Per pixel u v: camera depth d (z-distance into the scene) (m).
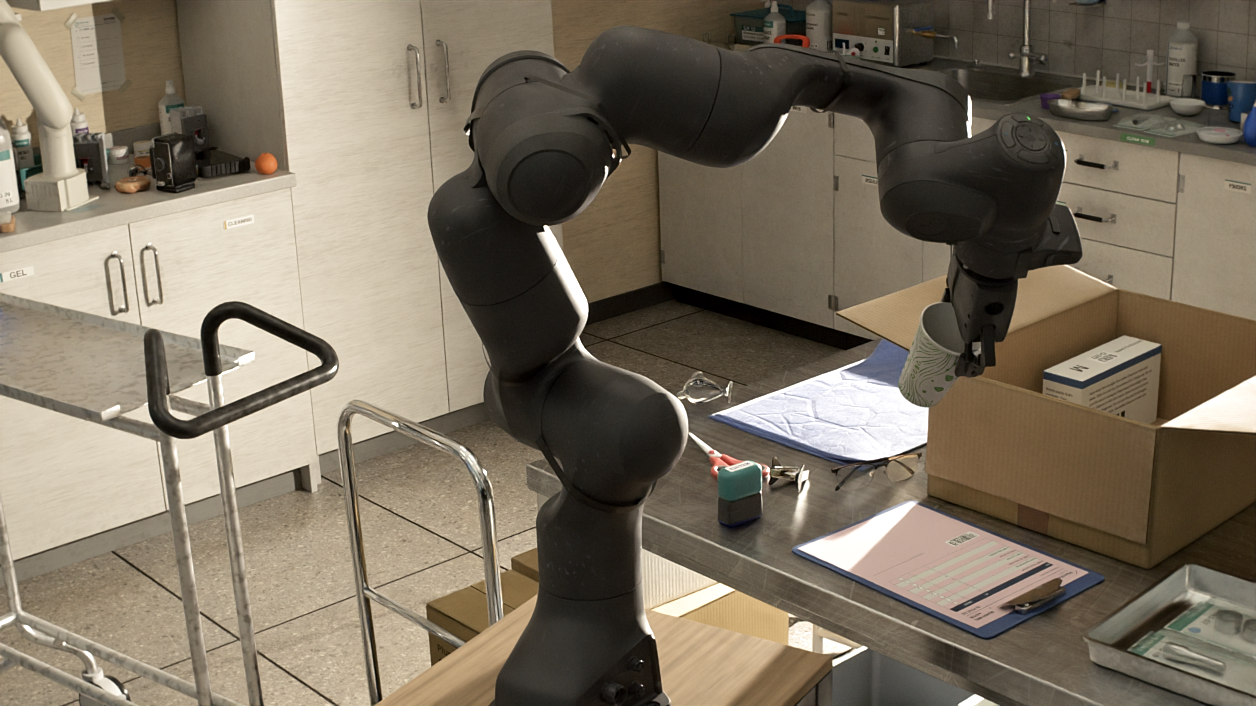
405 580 4.170
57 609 4.070
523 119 1.521
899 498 2.337
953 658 1.953
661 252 6.110
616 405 1.698
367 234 4.641
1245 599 1.986
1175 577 2.016
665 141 1.579
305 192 4.481
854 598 2.066
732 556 2.204
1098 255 4.721
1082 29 5.237
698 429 2.604
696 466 2.470
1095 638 1.898
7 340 3.120
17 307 3.318
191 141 4.221
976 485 2.262
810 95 1.690
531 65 1.608
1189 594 2.030
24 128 4.339
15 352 3.051
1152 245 4.578
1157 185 4.517
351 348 4.694
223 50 4.538
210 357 2.819
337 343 4.660
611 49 1.545
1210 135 4.346
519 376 1.731
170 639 3.914
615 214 5.973
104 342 3.085
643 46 1.546
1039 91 5.268
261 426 4.512
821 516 2.292
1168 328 2.513
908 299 2.451
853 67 1.689
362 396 4.756
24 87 3.934
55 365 2.973
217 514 4.566
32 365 2.978
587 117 1.524
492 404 1.821
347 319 4.663
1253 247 4.342
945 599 2.046
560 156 1.507
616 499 1.750
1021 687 1.885
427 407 4.916
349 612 4.020
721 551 2.218
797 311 5.675
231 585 4.171
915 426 2.573
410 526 4.466
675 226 6.021
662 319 6.024
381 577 4.190
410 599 4.074
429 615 3.152
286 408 4.551
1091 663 1.890
